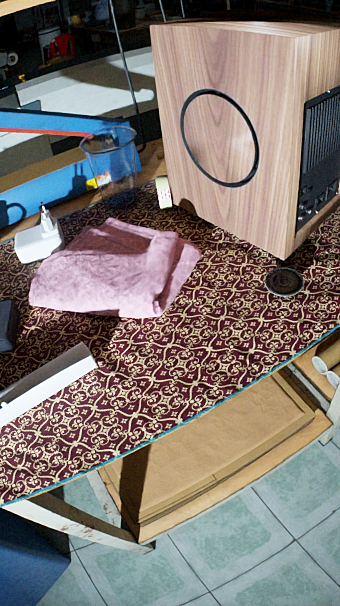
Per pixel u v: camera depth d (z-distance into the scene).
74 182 0.656
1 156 0.814
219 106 0.443
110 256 0.502
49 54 4.115
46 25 7.704
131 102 0.955
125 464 0.846
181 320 0.458
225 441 0.905
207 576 0.764
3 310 0.435
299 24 0.402
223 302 0.479
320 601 0.678
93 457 0.320
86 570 0.743
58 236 0.541
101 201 0.662
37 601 0.598
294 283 0.481
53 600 0.633
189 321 0.457
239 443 0.900
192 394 0.381
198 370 0.404
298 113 0.389
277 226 0.486
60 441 0.330
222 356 0.418
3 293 0.492
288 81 0.362
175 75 0.462
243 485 0.835
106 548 0.814
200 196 0.562
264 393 1.014
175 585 0.736
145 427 0.350
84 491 0.959
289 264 0.527
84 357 0.387
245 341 0.433
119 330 0.447
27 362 0.404
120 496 0.779
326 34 0.369
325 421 0.967
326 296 0.480
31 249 0.528
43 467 0.305
